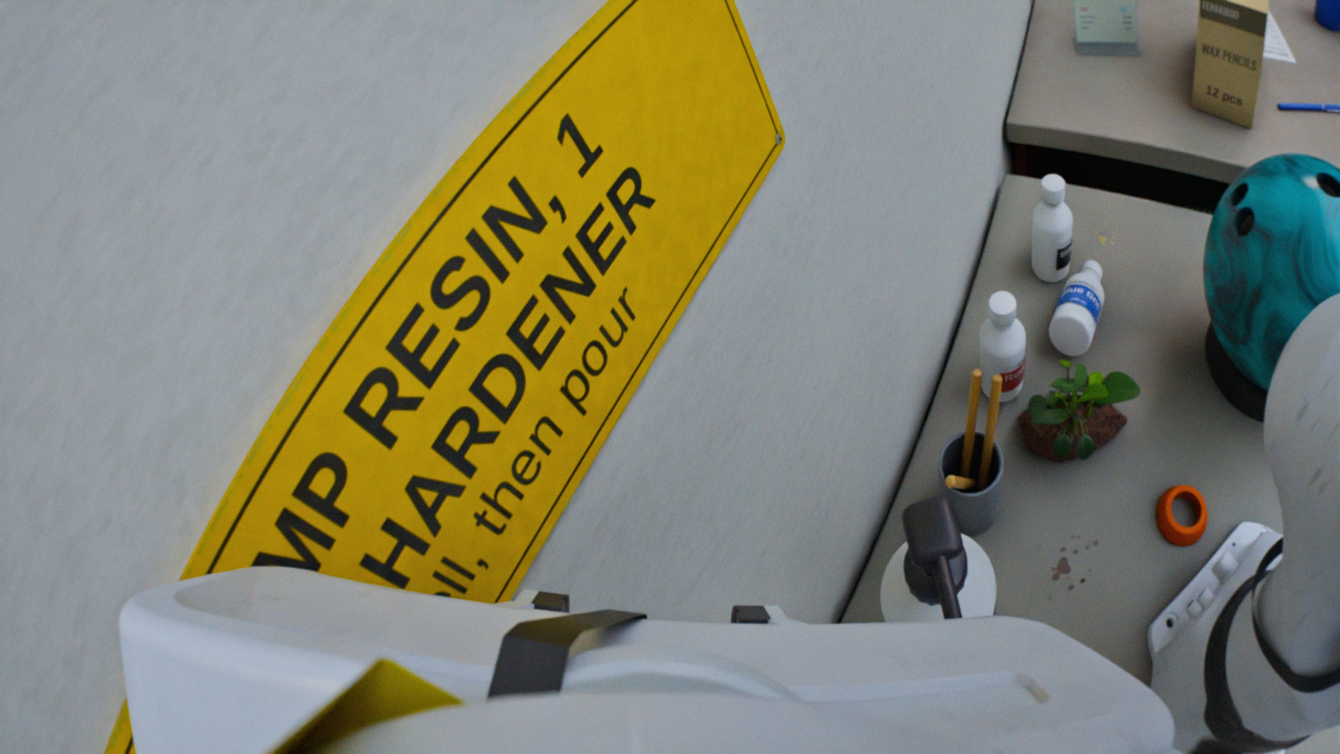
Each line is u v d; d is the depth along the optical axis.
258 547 0.144
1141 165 1.044
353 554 0.170
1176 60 0.618
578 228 0.214
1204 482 0.416
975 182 0.649
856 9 0.345
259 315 0.138
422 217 0.167
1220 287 0.376
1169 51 0.633
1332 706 0.146
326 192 0.145
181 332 0.121
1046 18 0.796
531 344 0.209
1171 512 0.424
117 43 0.089
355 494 0.167
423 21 0.153
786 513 0.410
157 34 0.097
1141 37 0.674
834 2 0.323
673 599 0.324
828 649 0.111
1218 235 0.376
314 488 0.156
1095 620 0.418
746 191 0.287
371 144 0.152
